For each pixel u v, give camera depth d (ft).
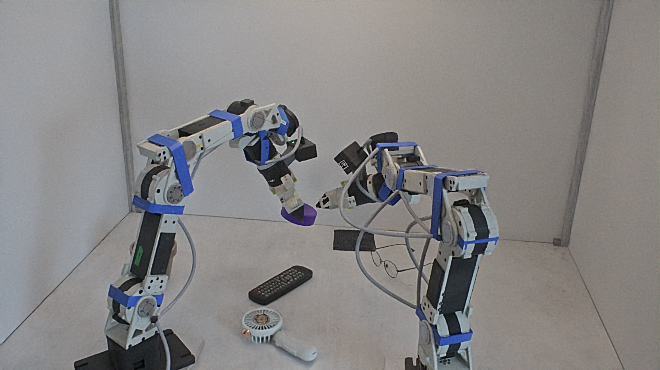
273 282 5.298
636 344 4.258
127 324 4.098
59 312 4.923
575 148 5.806
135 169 6.474
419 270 3.824
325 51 5.778
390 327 4.845
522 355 4.566
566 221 6.006
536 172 5.937
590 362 4.508
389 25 5.619
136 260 4.128
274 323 4.859
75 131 5.380
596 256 5.230
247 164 6.291
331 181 6.241
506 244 6.131
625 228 4.620
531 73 5.611
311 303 5.122
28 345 4.540
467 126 5.862
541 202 6.039
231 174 6.354
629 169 4.624
